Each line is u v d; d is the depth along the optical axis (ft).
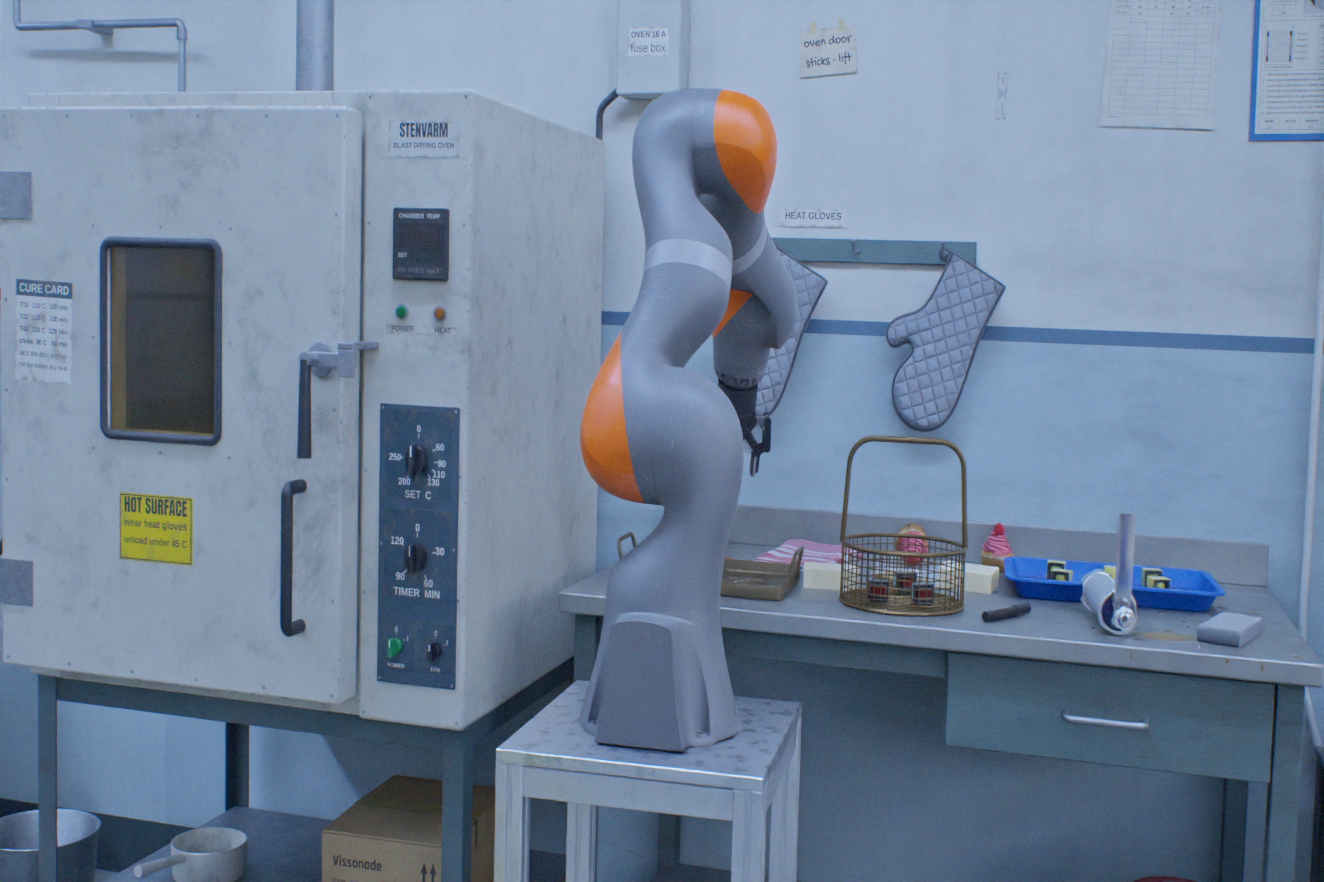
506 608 8.590
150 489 8.290
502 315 8.329
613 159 10.251
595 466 6.874
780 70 9.883
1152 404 9.344
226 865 9.557
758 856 6.334
